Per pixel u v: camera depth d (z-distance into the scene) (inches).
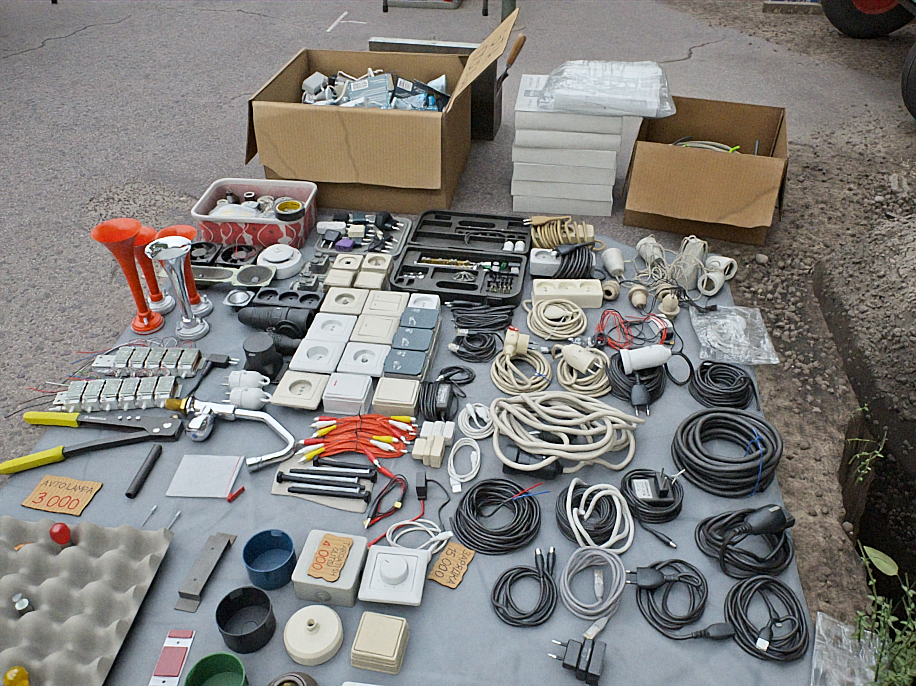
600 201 69.48
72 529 40.85
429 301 57.74
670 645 36.44
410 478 44.88
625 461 45.41
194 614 37.81
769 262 64.33
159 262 51.10
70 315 58.18
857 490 53.00
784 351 54.68
